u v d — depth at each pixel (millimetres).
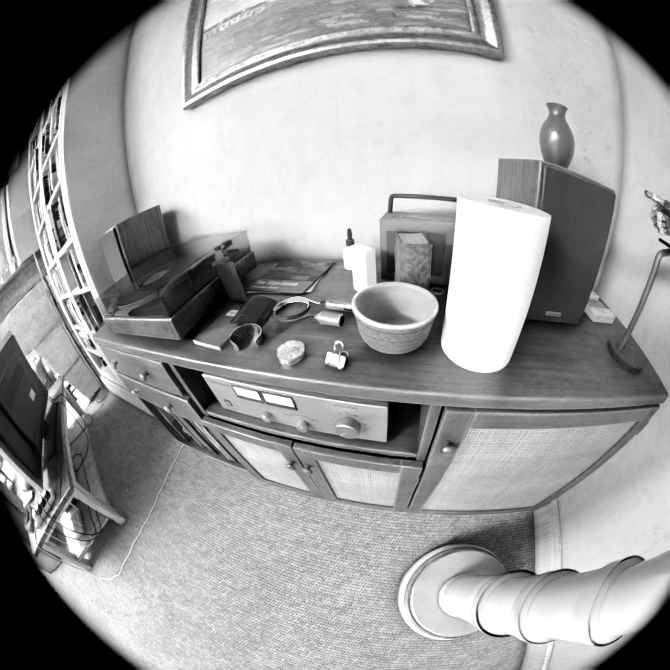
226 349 421
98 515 504
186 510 786
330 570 664
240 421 558
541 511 683
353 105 439
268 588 578
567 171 250
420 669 289
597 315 417
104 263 588
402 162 527
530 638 101
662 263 268
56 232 390
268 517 826
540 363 351
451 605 368
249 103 436
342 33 268
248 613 469
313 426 518
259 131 500
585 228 291
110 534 520
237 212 678
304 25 248
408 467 484
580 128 308
